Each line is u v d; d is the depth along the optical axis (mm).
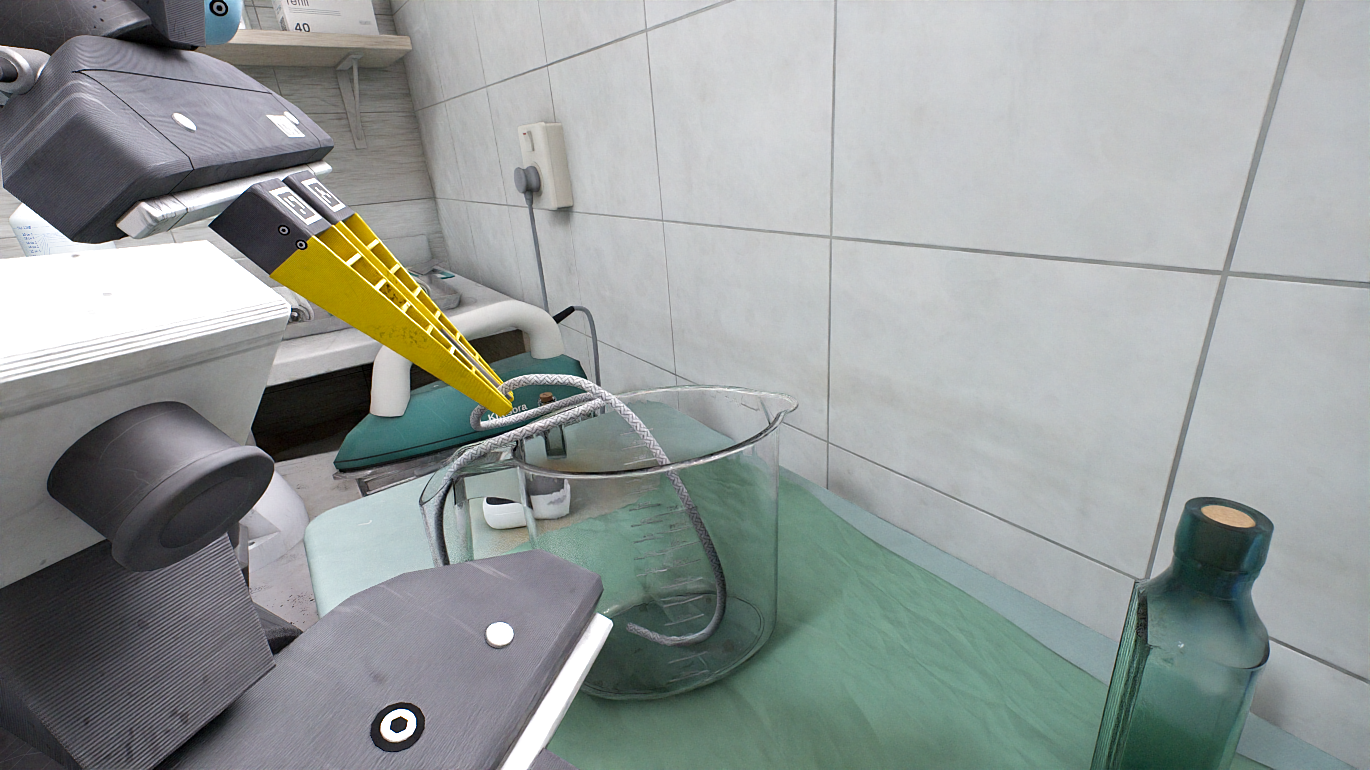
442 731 104
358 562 444
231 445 73
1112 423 357
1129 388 345
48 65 162
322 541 472
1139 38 301
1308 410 288
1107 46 312
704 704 309
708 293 648
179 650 86
